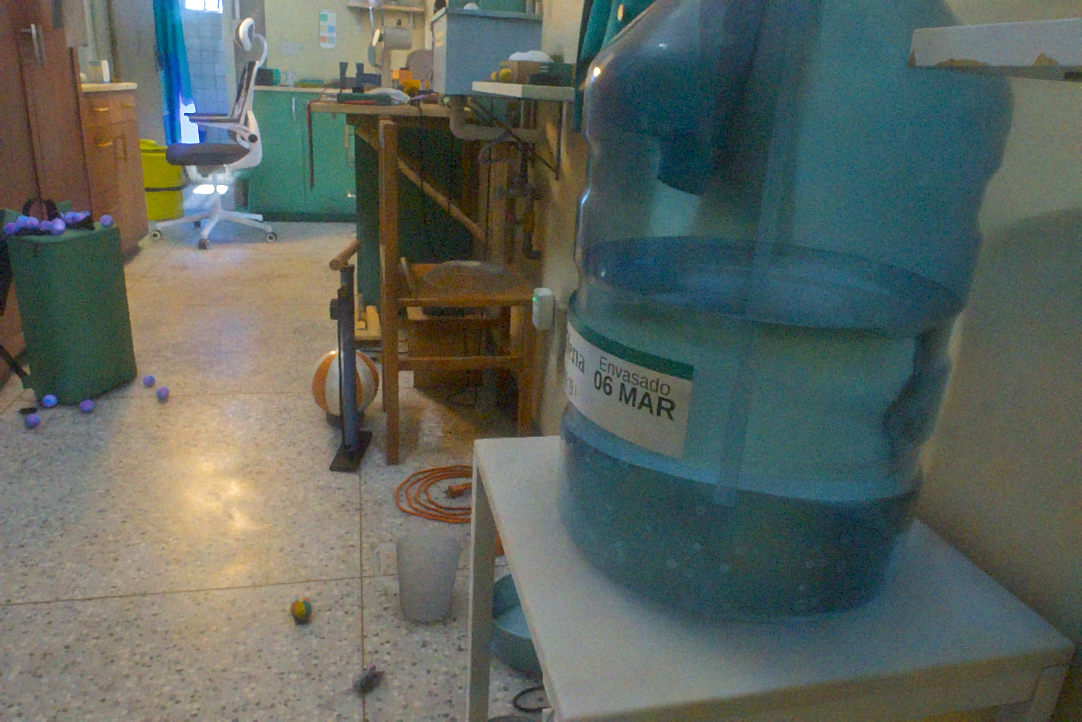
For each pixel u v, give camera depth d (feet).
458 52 5.537
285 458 6.578
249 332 9.647
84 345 7.246
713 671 1.504
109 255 7.408
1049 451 1.750
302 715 3.954
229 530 5.504
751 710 1.466
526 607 1.677
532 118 6.871
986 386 1.929
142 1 17.709
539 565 1.807
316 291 11.613
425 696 4.130
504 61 5.213
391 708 4.036
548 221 6.376
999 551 1.896
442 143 10.067
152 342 9.104
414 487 6.241
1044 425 1.762
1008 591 1.805
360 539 5.496
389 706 4.048
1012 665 1.601
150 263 12.674
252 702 4.014
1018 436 1.835
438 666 4.349
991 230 1.901
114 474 6.149
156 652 4.312
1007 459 1.868
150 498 5.843
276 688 4.118
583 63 3.188
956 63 1.146
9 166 7.902
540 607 1.661
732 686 1.468
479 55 5.576
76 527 5.418
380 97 7.166
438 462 6.671
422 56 11.812
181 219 14.472
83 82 11.410
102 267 7.327
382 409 7.580
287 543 5.397
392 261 5.985
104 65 11.834
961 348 2.008
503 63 5.244
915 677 1.542
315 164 16.355
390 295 6.072
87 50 15.612
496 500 2.077
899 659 1.562
